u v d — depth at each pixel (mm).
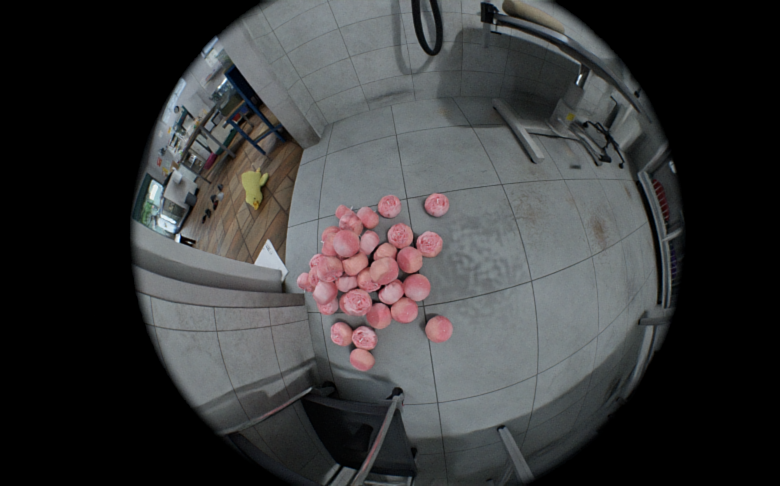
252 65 221
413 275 495
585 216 501
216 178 1236
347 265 479
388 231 560
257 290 454
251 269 449
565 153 607
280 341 373
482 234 558
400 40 440
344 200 678
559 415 220
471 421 342
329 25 266
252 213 782
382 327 465
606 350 271
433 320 453
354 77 622
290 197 745
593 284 412
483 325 470
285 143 942
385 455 224
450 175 643
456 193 616
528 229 536
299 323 493
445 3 199
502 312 472
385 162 708
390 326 511
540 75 518
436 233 583
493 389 383
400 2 203
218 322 186
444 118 756
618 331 274
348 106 806
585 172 557
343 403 314
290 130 684
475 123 723
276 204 753
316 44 353
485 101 783
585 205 513
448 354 457
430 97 825
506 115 660
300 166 807
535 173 596
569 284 445
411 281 475
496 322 465
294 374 359
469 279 522
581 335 362
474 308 492
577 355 335
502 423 306
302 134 743
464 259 543
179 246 151
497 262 523
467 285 517
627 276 345
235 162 1143
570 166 581
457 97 817
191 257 196
